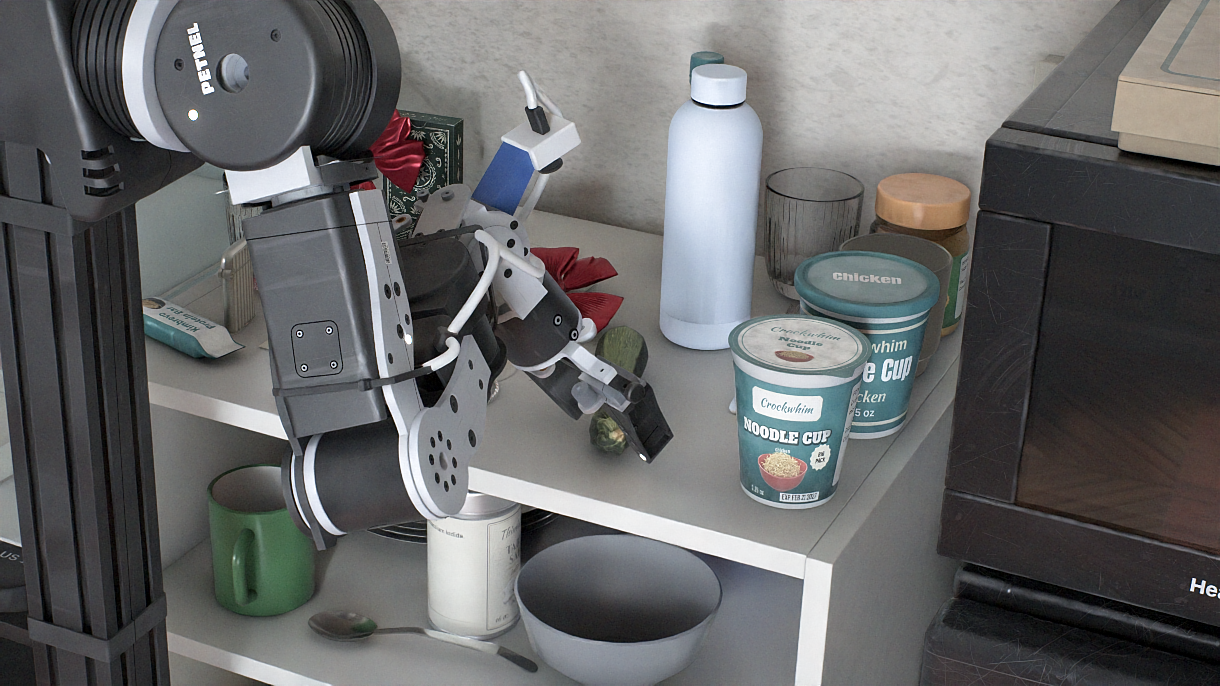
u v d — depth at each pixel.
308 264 1.012
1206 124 1.065
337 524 1.041
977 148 1.587
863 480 1.320
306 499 1.034
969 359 1.165
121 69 1.018
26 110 1.046
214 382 1.419
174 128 1.013
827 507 1.284
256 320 1.519
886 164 1.627
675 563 1.513
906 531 1.389
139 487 1.225
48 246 1.118
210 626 1.517
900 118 1.607
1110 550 1.172
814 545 1.241
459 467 1.055
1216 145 1.067
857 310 1.317
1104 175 1.088
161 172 1.089
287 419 1.033
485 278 1.081
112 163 1.051
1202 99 1.061
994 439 1.178
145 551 1.245
